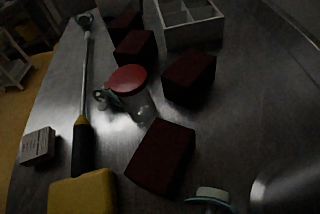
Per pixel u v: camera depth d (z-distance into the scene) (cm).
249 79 27.8
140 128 25.9
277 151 20.5
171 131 19.0
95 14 54.5
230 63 30.7
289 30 28.1
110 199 18.5
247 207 17.6
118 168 22.9
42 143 24.5
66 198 18.9
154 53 34.5
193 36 33.8
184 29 32.3
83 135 24.2
